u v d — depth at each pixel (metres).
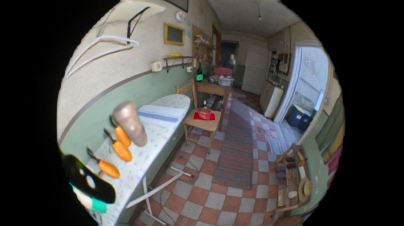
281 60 1.233
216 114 1.149
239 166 1.028
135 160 0.224
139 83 0.454
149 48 0.398
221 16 1.133
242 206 0.610
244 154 1.168
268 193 0.652
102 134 0.270
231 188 0.812
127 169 0.192
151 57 0.454
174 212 0.578
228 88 1.042
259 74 2.687
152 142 0.288
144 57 0.402
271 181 0.772
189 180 0.908
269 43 1.668
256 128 1.607
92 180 0.053
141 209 0.495
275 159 1.028
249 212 0.524
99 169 0.143
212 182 0.887
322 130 0.276
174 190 0.794
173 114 0.416
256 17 0.691
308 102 1.223
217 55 2.412
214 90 1.167
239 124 1.692
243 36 2.062
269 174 0.862
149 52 0.417
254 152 1.185
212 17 0.984
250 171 0.951
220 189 0.815
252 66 2.641
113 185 0.132
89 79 0.130
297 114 1.379
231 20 1.266
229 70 1.600
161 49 0.497
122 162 0.206
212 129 0.935
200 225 0.468
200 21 0.739
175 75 0.793
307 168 0.386
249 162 1.058
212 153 1.213
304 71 0.874
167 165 1.016
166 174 0.944
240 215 0.521
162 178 0.894
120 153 0.174
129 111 0.177
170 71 0.704
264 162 1.027
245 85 3.229
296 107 1.387
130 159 0.210
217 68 1.662
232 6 0.564
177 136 1.171
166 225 0.411
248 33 1.882
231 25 1.624
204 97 1.948
